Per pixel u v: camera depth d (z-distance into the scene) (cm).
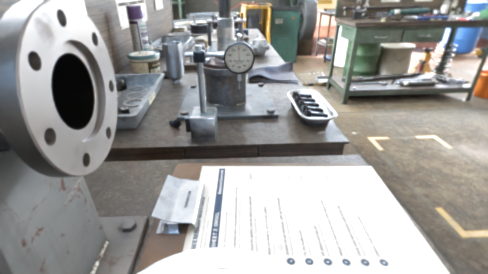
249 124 64.5
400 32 273.3
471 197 169.0
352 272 30.1
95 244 30.9
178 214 36.4
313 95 75.2
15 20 13.8
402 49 342.9
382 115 279.9
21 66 13.3
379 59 362.6
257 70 98.5
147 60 97.9
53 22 15.8
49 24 15.5
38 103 14.4
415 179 186.0
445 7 306.2
